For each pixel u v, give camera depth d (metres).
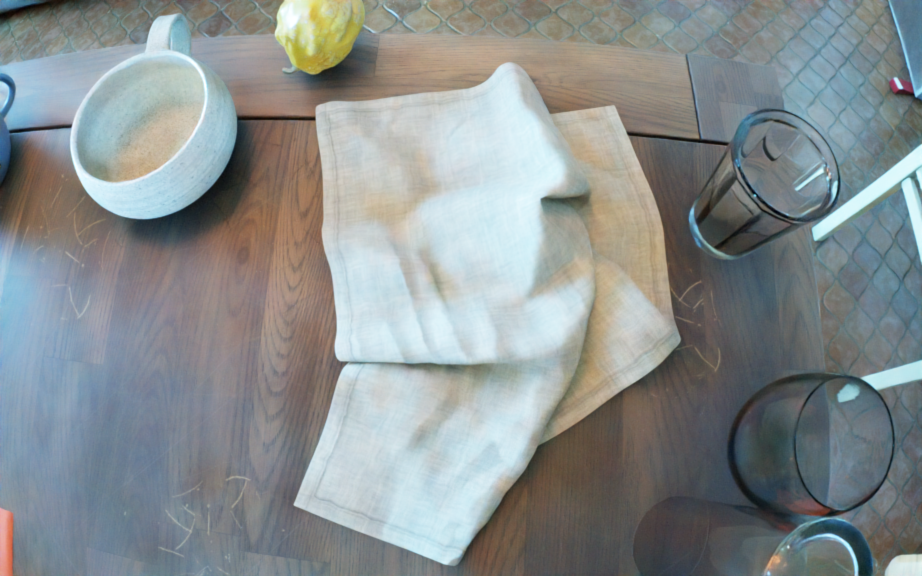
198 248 0.390
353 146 0.405
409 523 0.335
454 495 0.337
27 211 0.403
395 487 0.341
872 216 1.228
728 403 0.355
